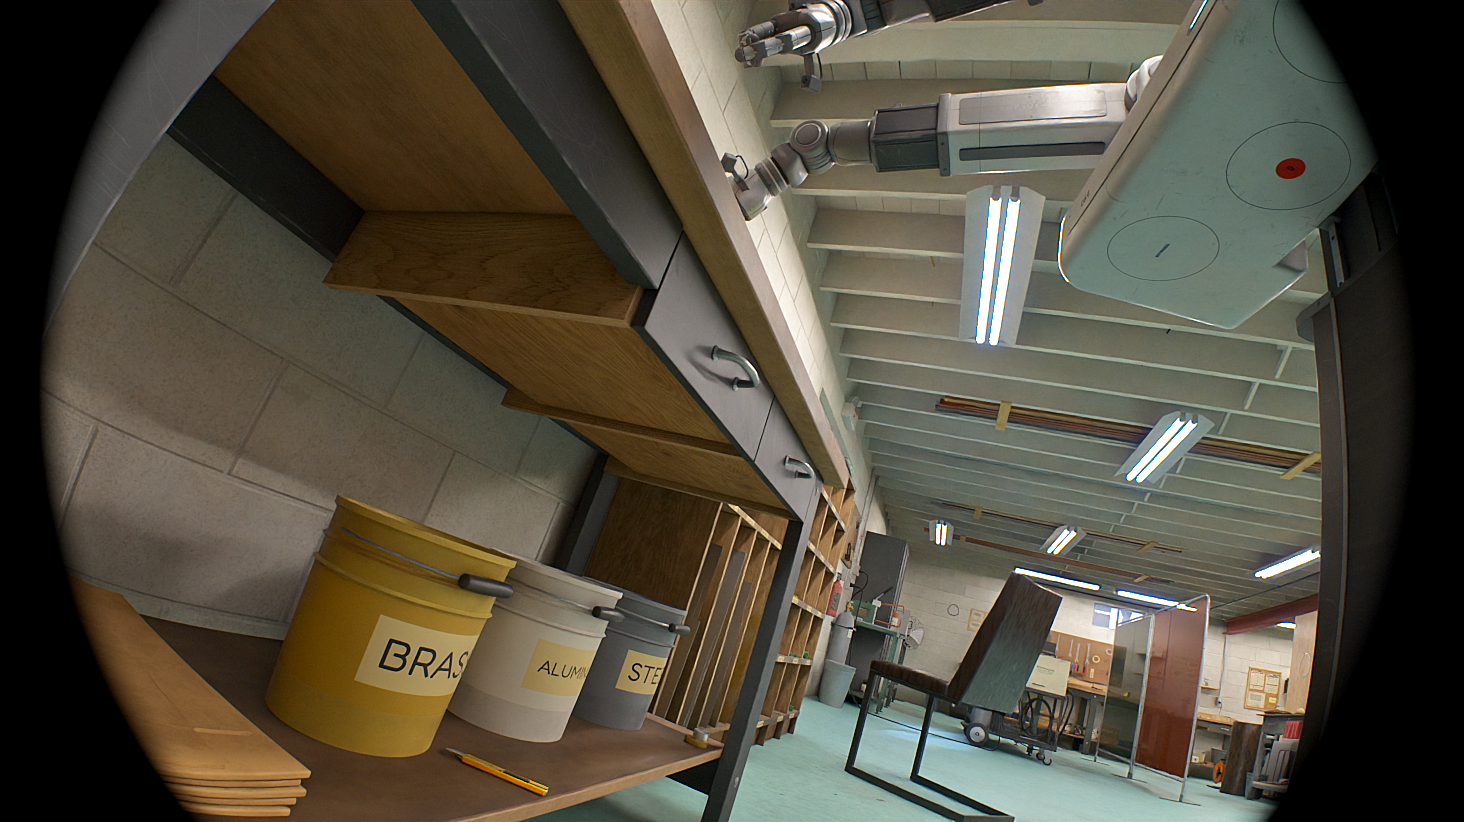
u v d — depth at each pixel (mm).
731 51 2049
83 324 609
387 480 1086
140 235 661
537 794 666
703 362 774
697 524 1687
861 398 4847
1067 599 8972
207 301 758
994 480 5797
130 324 668
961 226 2891
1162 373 3438
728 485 1350
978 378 4206
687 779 1249
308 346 910
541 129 454
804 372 1028
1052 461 4945
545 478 1509
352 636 606
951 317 3585
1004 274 2729
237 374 813
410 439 1122
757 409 987
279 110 691
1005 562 8698
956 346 3928
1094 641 8574
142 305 679
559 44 450
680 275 684
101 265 620
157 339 703
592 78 493
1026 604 2290
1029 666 2370
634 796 1338
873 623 6193
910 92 2274
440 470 1200
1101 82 2025
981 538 7834
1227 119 496
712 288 764
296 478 921
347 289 835
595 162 516
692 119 557
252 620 874
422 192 786
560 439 1540
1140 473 4345
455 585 662
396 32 516
